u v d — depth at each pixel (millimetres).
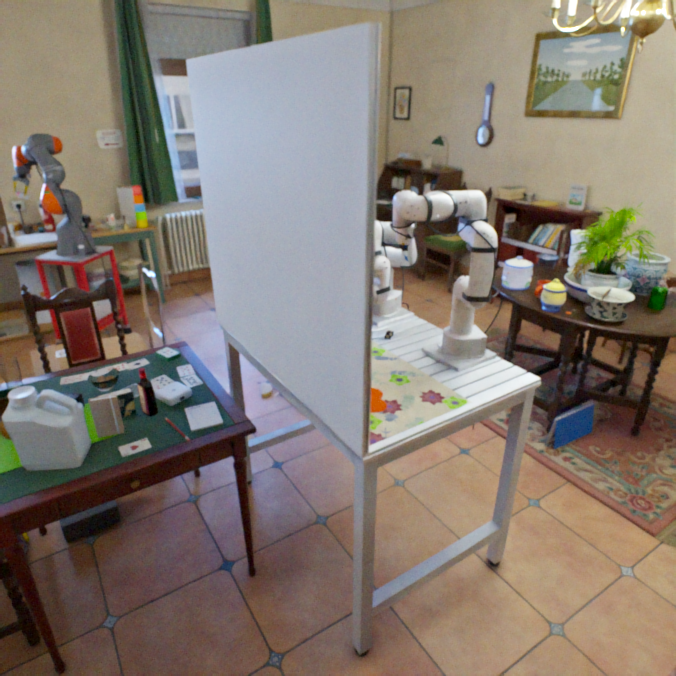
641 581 1966
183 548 2118
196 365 2065
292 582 1967
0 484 1428
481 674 1649
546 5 3943
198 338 3986
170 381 1946
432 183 5195
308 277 1319
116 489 1523
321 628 1795
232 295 1870
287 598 1904
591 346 2679
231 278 1835
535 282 2950
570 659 1692
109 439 1616
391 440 1371
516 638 1759
